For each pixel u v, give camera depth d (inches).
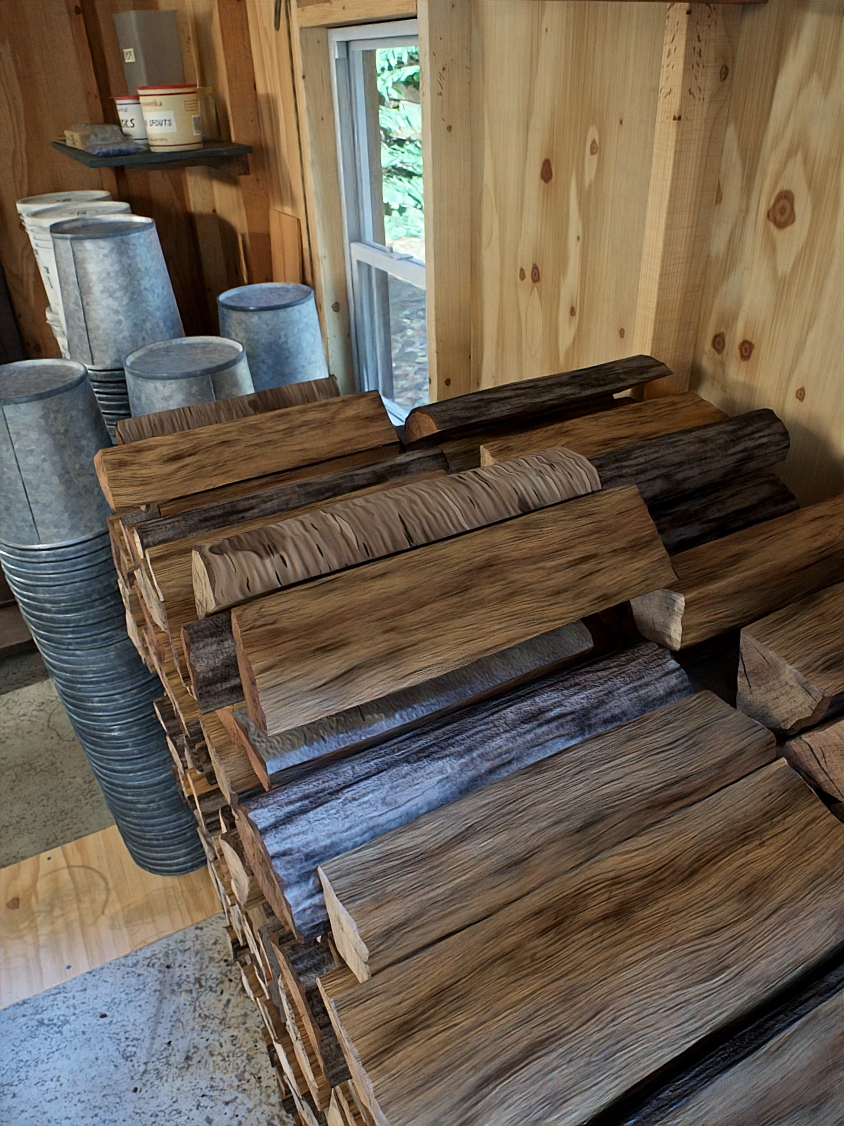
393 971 17.50
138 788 75.98
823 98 34.33
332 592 20.59
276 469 36.30
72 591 63.28
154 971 74.82
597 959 18.10
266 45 87.23
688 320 43.99
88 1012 71.56
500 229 58.56
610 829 19.94
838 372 37.66
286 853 19.56
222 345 64.04
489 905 18.61
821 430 39.42
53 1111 64.50
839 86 33.54
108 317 71.16
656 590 25.95
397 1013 16.94
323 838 19.90
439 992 17.29
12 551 61.52
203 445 35.10
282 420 36.56
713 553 28.14
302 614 20.20
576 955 18.13
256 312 72.70
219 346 63.84
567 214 51.55
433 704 23.54
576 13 45.65
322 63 73.50
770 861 20.17
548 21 47.86
